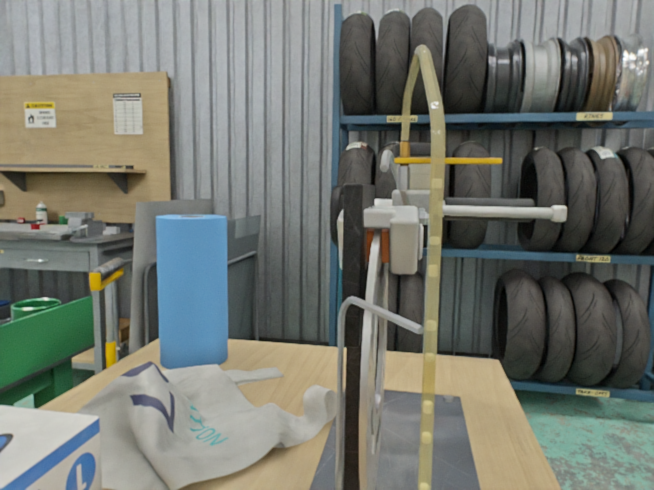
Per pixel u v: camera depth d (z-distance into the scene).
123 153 3.339
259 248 3.307
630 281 2.898
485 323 3.080
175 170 3.356
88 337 0.952
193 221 0.801
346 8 3.039
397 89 2.440
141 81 3.253
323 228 3.229
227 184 3.297
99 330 2.713
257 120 3.206
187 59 3.248
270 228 3.292
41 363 0.833
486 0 2.863
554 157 2.412
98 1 3.318
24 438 0.449
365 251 0.391
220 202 3.321
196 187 3.361
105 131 3.345
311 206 3.204
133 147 3.319
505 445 0.605
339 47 2.469
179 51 3.275
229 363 0.869
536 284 2.549
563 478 2.022
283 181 3.231
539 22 2.844
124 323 3.184
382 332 0.482
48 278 3.648
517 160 2.932
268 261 3.329
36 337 0.820
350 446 0.415
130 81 3.268
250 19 3.160
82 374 3.045
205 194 3.335
